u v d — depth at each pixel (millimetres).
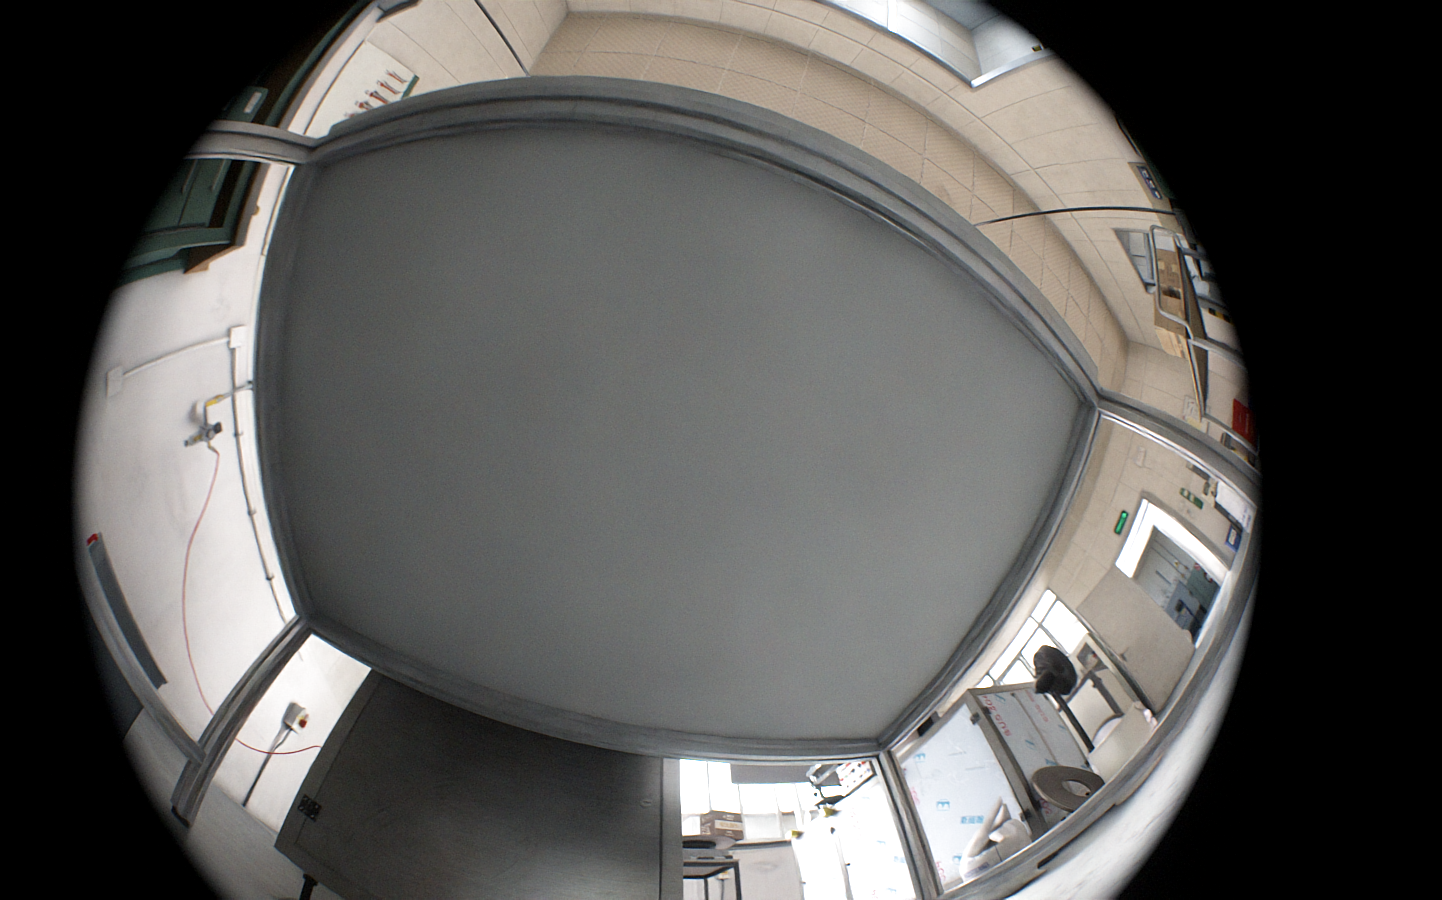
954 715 1303
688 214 349
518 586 565
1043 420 429
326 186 260
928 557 543
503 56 1001
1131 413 265
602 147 306
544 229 353
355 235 319
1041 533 502
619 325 408
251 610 991
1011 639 3915
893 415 446
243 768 618
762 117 266
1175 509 1217
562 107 242
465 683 668
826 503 502
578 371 430
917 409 440
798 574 552
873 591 570
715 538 525
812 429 458
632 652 621
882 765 733
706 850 1533
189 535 572
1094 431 382
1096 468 2707
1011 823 561
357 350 399
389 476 485
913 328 393
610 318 404
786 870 2266
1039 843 191
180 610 478
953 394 427
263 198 402
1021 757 856
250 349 760
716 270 379
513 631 608
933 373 417
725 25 1119
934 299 372
